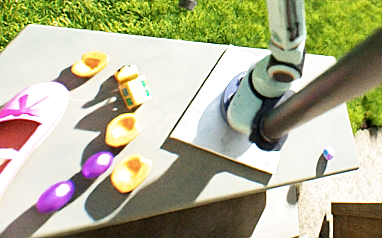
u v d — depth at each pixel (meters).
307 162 0.605
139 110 0.499
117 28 1.205
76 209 0.374
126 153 0.445
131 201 0.409
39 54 0.477
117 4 1.290
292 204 1.076
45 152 0.396
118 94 0.499
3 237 0.327
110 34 0.570
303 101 0.296
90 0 1.210
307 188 1.159
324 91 0.259
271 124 0.378
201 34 1.419
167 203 0.429
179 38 1.346
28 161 0.381
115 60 0.538
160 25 1.329
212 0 1.660
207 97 0.573
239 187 0.499
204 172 0.486
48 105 0.414
